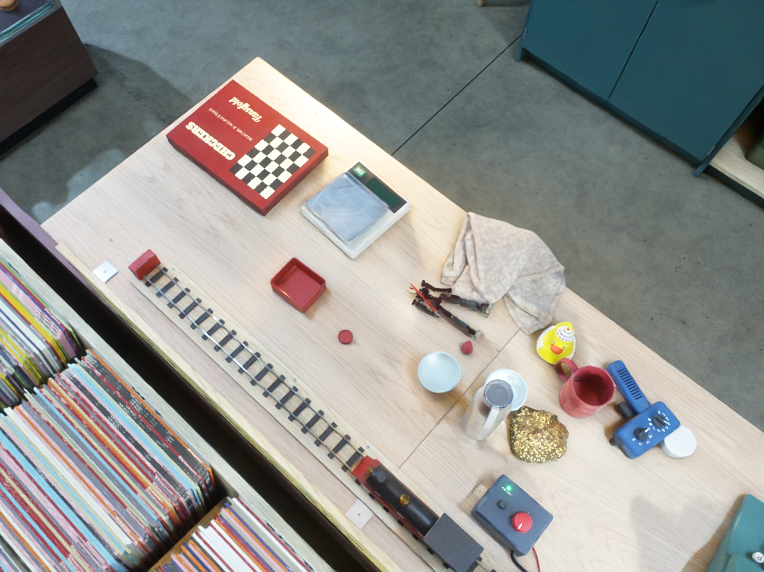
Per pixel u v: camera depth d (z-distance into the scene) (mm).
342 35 2749
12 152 2489
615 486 1258
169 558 1105
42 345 1151
